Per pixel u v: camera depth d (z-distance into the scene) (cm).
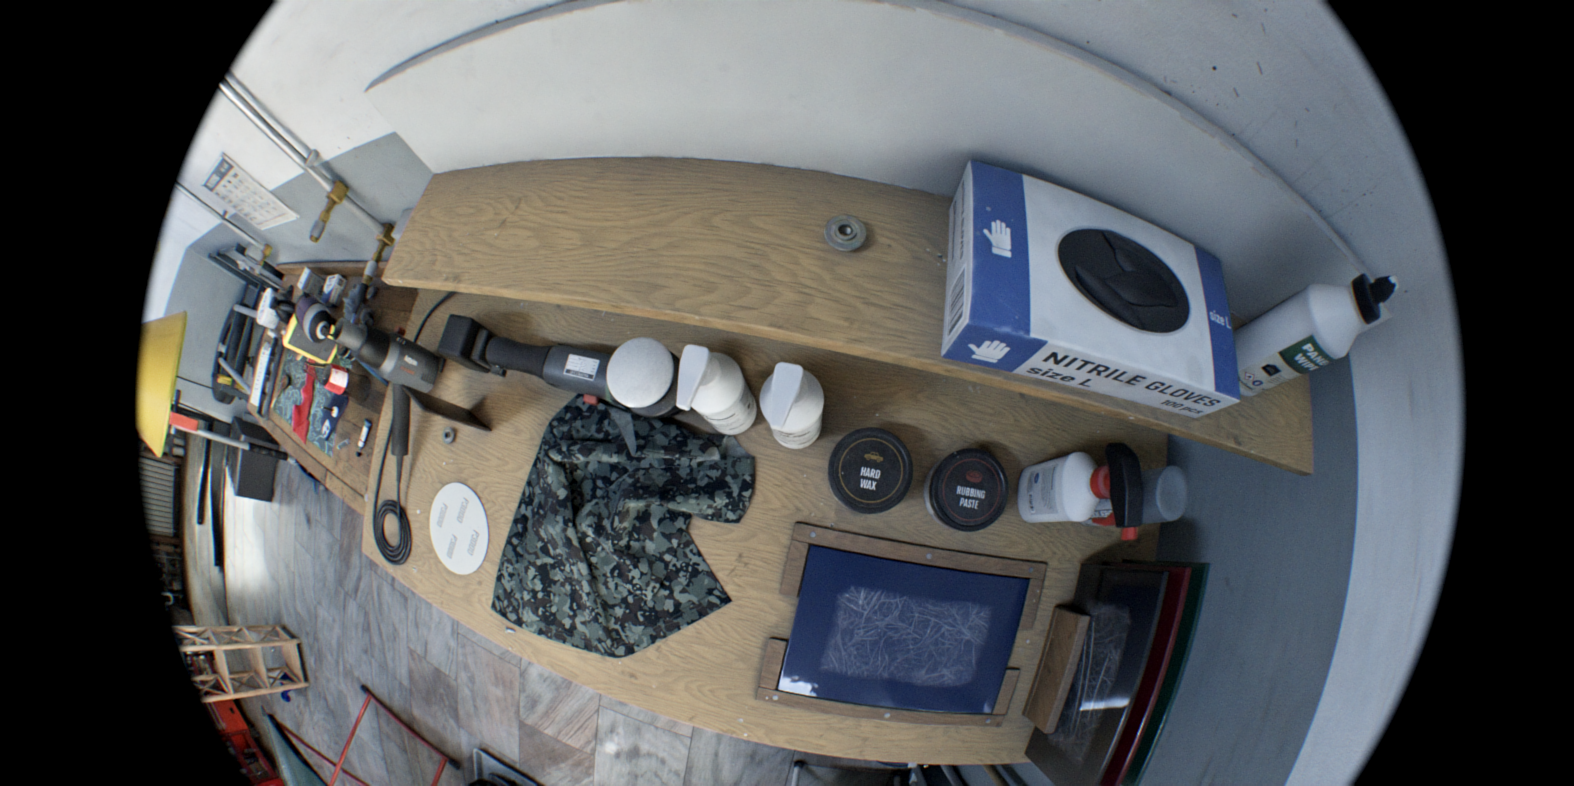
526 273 33.1
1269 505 36.7
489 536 61.6
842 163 32.7
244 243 60.3
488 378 66.9
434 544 61.0
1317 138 11.1
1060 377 28.7
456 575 60.2
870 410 64.3
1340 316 14.5
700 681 57.2
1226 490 47.1
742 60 23.9
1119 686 38.1
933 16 17.8
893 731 54.9
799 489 62.4
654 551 60.4
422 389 63.8
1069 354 25.1
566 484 60.5
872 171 32.8
